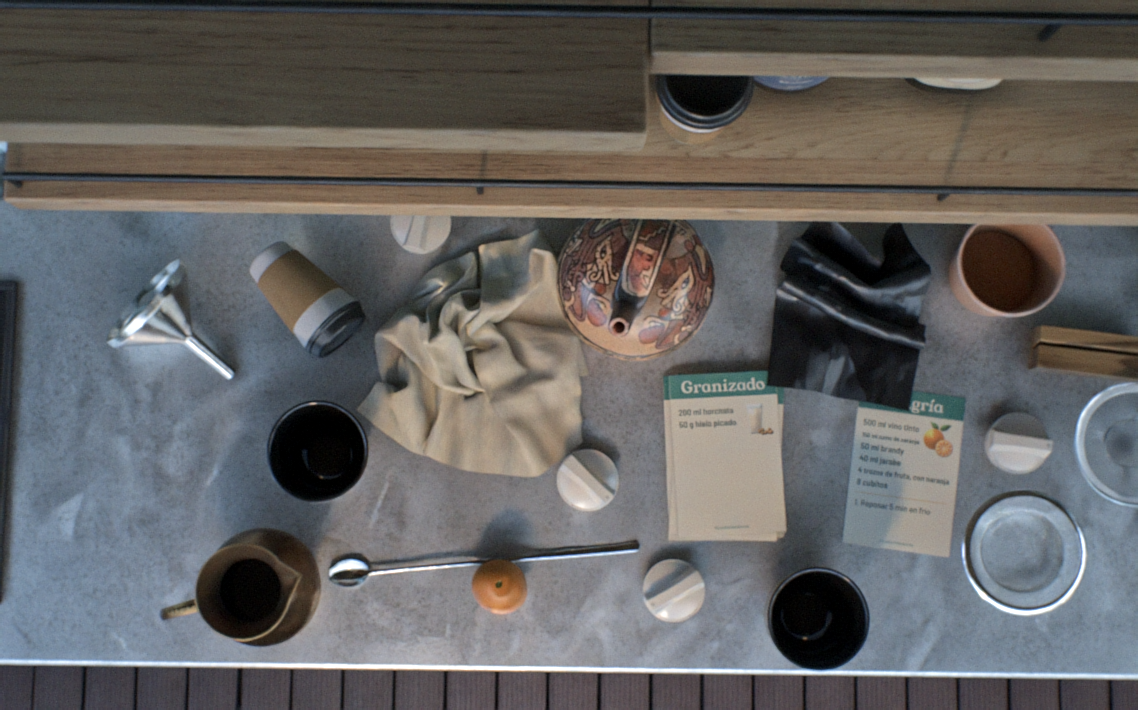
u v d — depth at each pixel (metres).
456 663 1.501
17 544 1.511
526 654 1.502
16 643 1.500
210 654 1.500
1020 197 1.180
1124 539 1.519
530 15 0.760
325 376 1.532
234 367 1.532
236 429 1.525
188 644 1.501
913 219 1.198
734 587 1.511
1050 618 1.509
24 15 0.790
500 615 1.506
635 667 1.502
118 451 1.522
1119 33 0.792
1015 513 1.513
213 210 1.200
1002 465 1.513
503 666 1.501
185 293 1.482
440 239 1.534
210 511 1.516
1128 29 0.793
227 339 1.535
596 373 1.534
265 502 1.517
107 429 1.524
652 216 1.200
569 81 0.788
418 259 1.546
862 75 0.819
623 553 1.514
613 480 1.508
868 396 1.522
